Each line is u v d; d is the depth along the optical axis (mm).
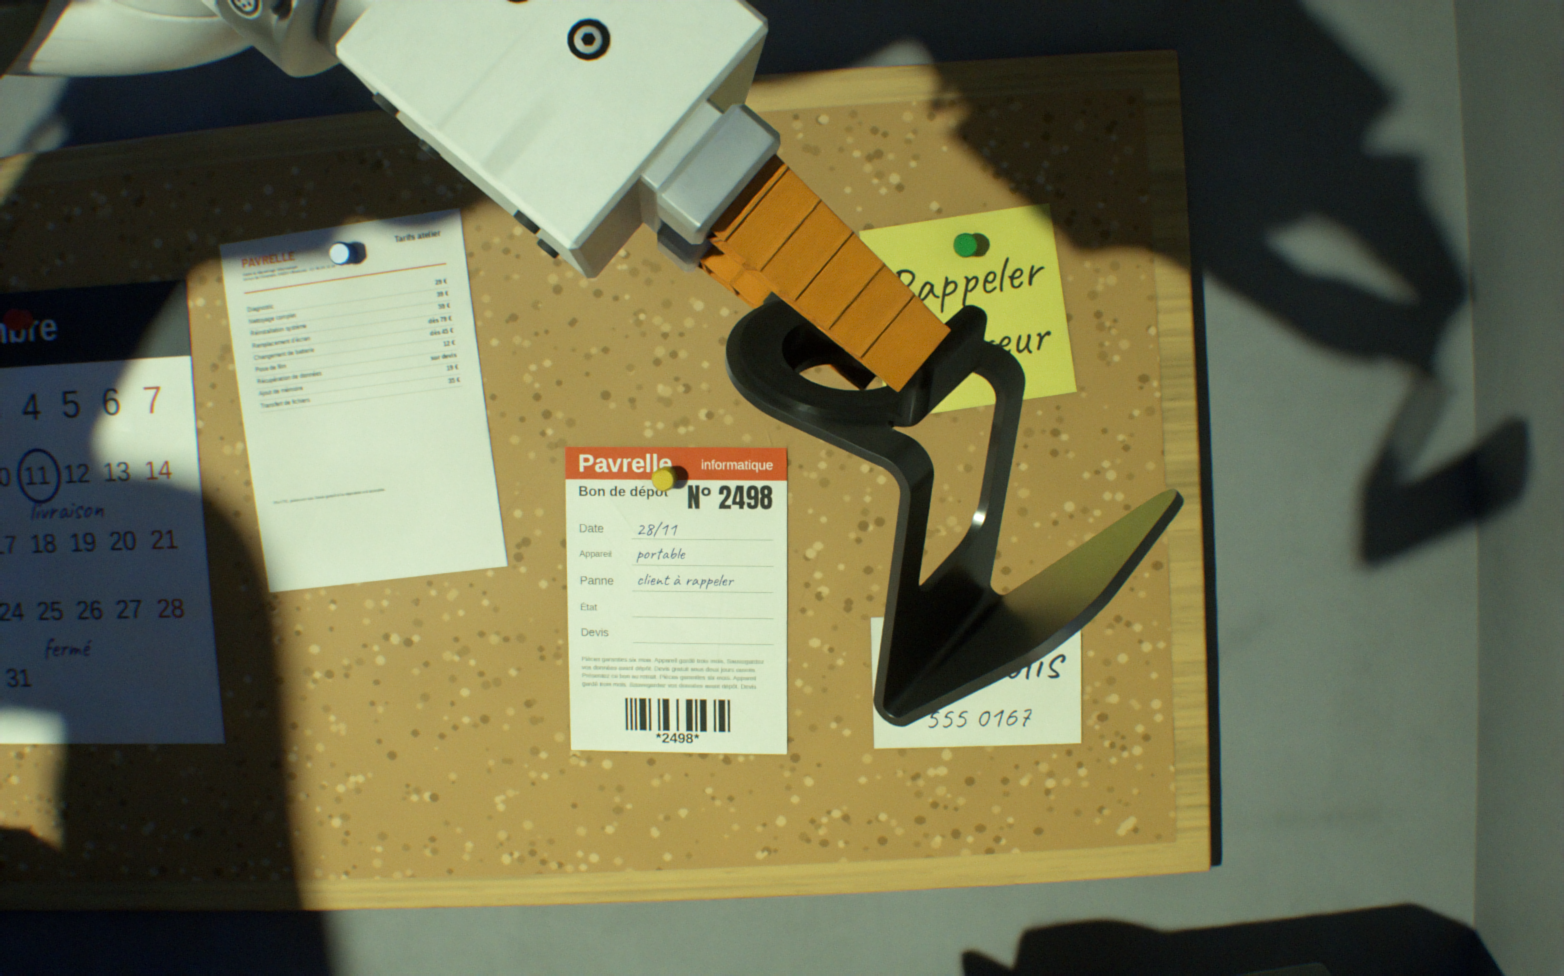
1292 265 671
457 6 316
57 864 719
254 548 695
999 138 658
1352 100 661
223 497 693
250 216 677
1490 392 653
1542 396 596
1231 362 677
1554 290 577
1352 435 678
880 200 663
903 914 714
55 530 698
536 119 319
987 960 715
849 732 691
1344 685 691
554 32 318
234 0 329
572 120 320
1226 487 684
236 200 677
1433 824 697
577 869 705
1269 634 690
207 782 710
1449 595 684
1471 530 680
